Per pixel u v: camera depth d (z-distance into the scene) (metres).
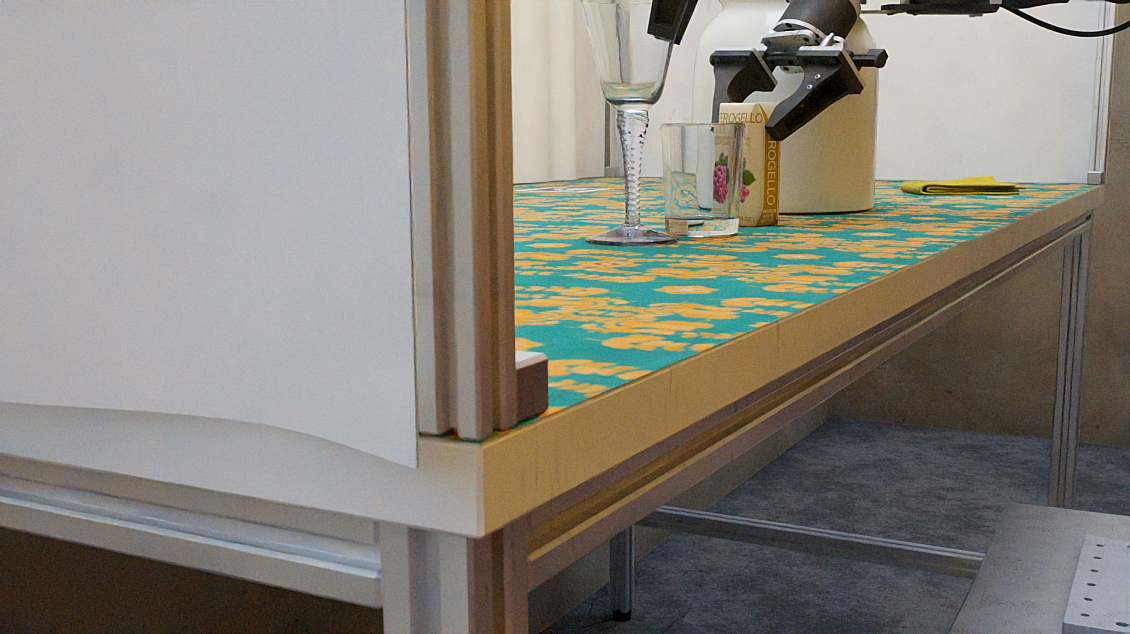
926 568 1.856
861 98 1.140
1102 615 0.940
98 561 1.232
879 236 0.920
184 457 0.378
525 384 0.346
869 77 1.146
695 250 0.825
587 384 0.399
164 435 0.381
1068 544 1.128
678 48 1.991
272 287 0.337
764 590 2.265
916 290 0.753
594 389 0.391
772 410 0.568
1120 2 1.042
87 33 0.349
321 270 0.322
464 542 0.345
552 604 2.118
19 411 0.412
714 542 2.528
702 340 0.479
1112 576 1.021
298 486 0.358
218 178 0.342
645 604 2.203
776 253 0.802
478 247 0.318
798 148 1.126
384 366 0.306
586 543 0.408
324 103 0.311
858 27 1.138
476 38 0.309
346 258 0.313
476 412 0.325
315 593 0.375
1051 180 1.741
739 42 1.131
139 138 0.350
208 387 0.356
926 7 1.060
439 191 0.322
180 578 1.333
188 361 0.357
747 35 1.128
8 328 0.373
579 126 1.983
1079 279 1.692
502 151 0.324
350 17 0.298
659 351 0.456
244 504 0.383
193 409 0.359
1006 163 1.757
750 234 0.943
